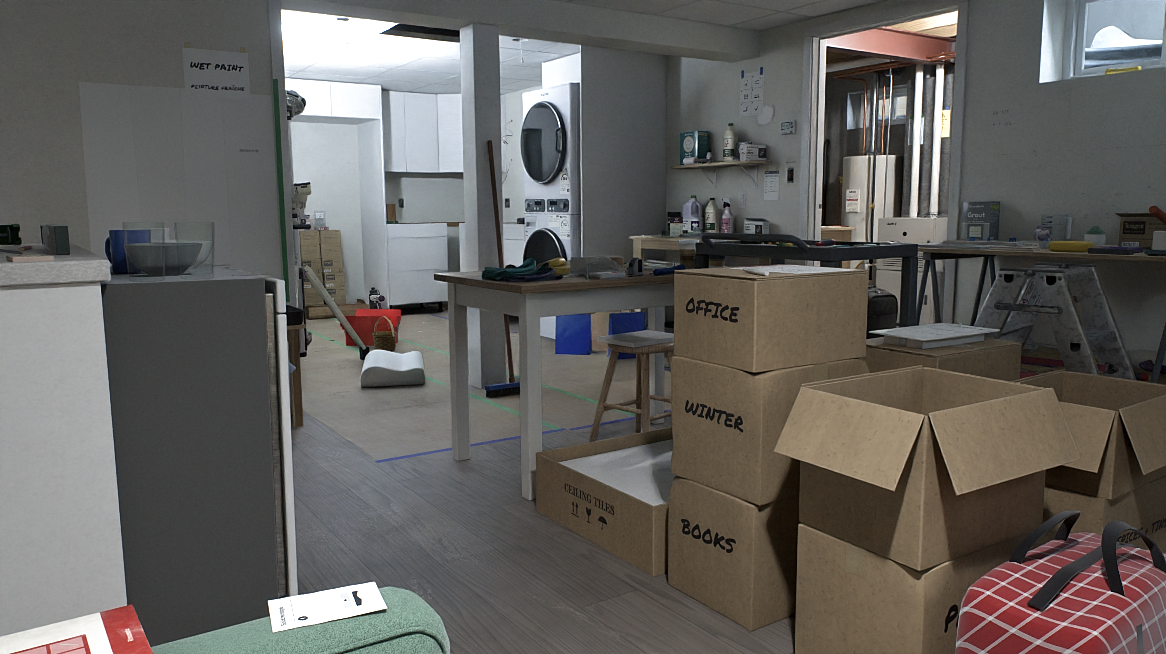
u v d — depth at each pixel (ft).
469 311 15.728
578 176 19.987
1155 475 6.946
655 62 20.669
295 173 26.214
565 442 11.963
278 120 13.191
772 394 6.384
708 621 6.743
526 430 9.510
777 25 17.686
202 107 12.619
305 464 11.036
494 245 15.407
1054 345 13.105
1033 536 5.223
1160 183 12.117
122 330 5.110
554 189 20.512
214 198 12.841
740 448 6.540
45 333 4.820
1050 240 12.832
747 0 15.529
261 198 13.216
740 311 6.427
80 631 2.452
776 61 17.916
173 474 5.353
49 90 11.549
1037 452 5.476
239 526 5.611
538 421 9.536
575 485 8.536
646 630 6.609
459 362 10.975
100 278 4.909
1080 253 11.189
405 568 7.797
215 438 5.470
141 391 5.202
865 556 5.597
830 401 5.709
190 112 12.536
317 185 26.623
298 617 2.724
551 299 9.501
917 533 5.241
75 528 5.006
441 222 29.003
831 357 6.775
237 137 12.930
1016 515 5.751
